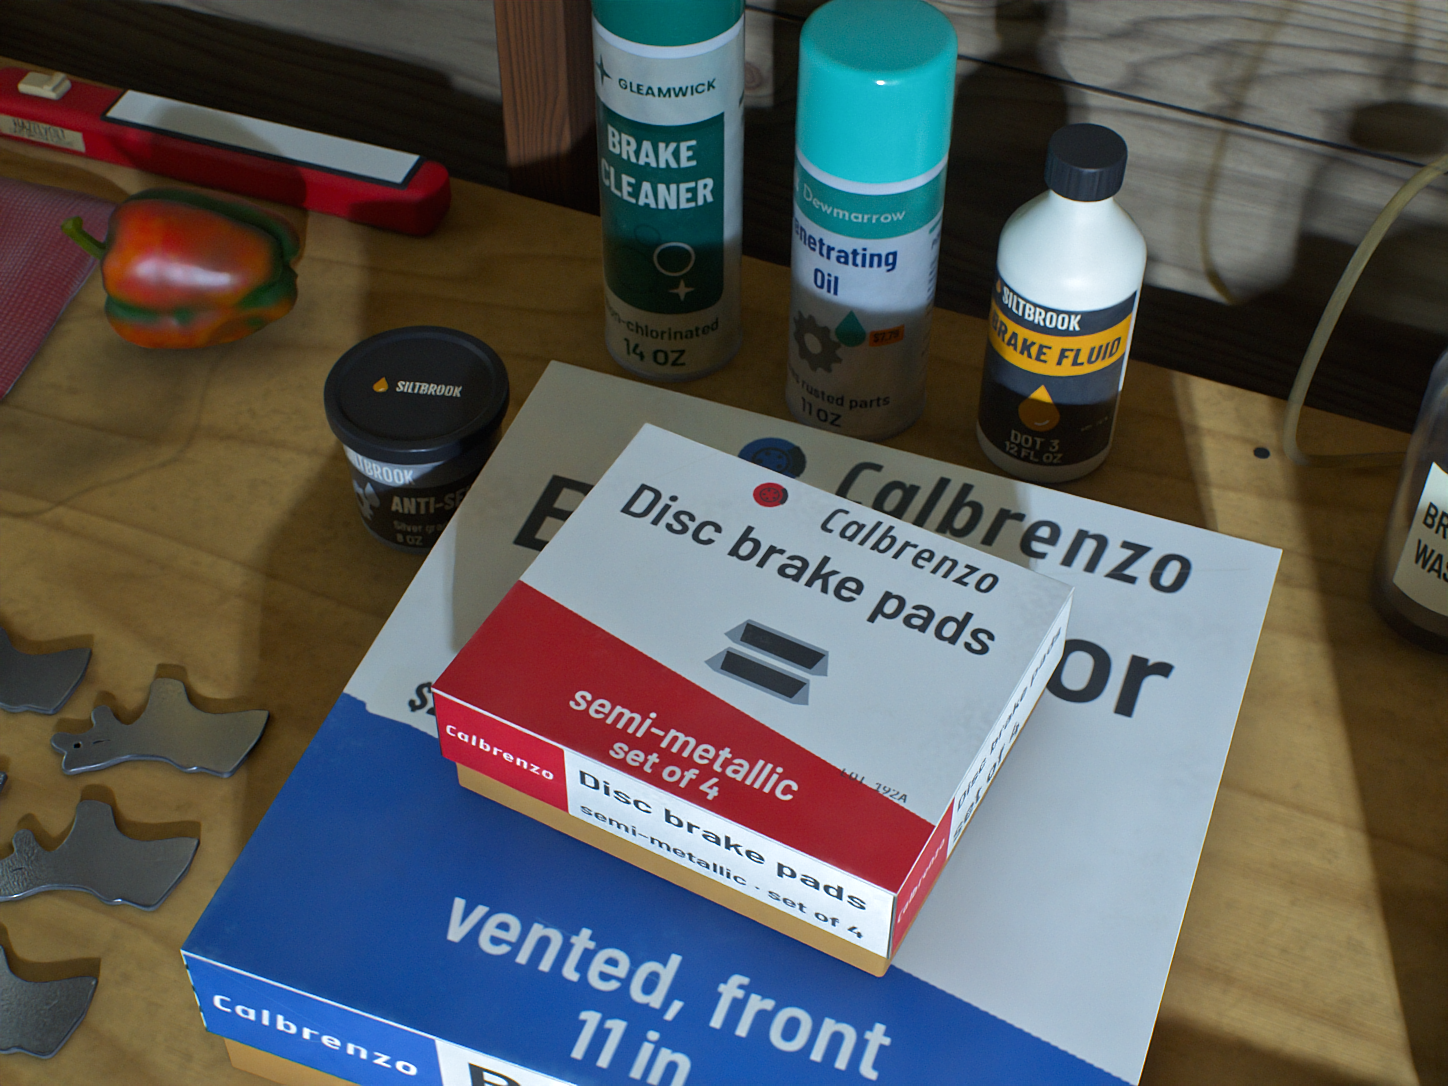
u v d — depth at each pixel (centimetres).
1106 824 76.6
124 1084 78.4
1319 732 89.6
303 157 110.1
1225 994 81.2
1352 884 84.5
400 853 75.6
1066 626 77.8
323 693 90.6
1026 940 73.4
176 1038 79.7
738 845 70.4
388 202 109.2
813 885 69.8
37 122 113.7
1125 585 84.2
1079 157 88.4
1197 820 76.7
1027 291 91.6
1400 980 81.6
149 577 95.0
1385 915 83.6
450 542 85.6
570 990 72.0
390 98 126.1
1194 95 105.3
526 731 72.1
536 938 73.3
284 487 98.7
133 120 112.1
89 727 89.4
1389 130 102.5
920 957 72.9
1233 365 115.7
